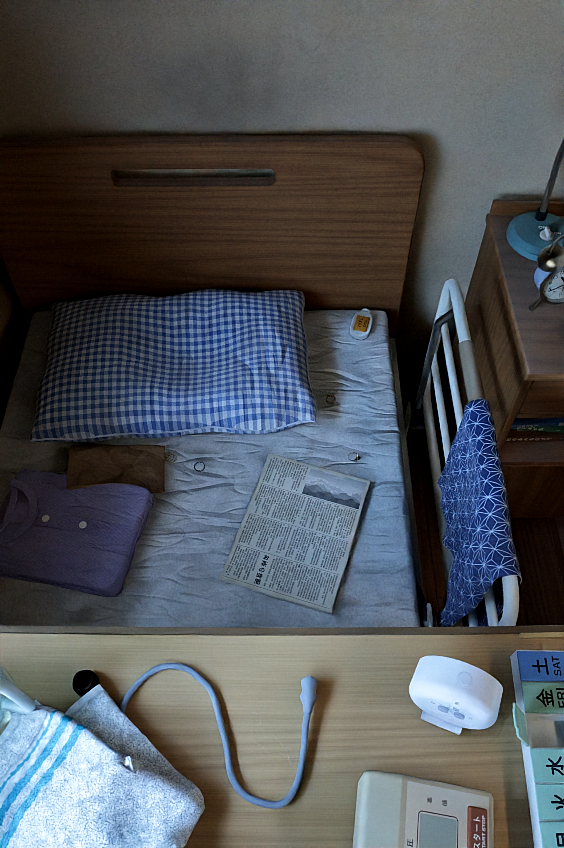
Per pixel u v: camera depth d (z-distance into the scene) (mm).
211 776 723
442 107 1299
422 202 1479
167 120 1322
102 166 1325
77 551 1211
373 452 1383
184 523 1299
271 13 1158
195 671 779
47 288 1590
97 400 1331
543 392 1266
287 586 1215
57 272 1549
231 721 755
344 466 1365
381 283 1578
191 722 754
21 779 691
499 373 1384
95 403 1329
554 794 685
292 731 749
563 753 707
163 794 675
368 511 1310
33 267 1537
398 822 639
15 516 1250
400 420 1589
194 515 1307
